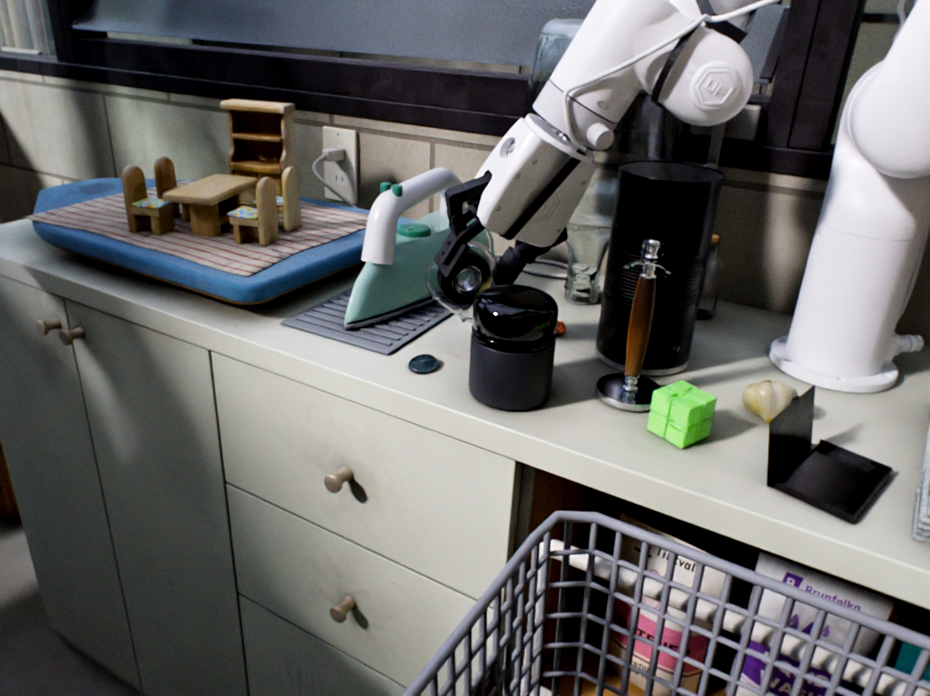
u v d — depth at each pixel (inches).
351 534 32.64
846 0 31.18
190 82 52.98
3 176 70.69
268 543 36.36
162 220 38.36
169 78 53.96
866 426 26.80
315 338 31.97
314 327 32.65
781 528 21.60
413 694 16.66
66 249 39.27
